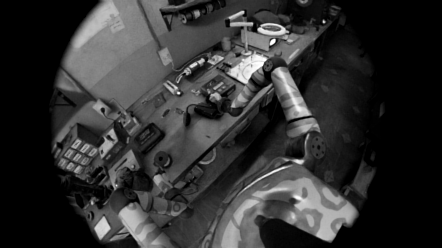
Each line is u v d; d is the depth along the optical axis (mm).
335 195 163
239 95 458
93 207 533
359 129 1277
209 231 208
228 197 238
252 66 840
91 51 504
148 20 617
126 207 219
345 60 1933
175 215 345
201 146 635
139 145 631
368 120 1296
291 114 286
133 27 596
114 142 641
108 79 666
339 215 141
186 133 683
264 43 925
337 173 1118
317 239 61
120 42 597
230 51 987
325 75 1806
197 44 983
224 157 1212
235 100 475
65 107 526
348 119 1379
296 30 1073
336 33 2496
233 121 674
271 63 327
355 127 1304
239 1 942
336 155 1213
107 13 448
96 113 710
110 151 629
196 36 929
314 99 1621
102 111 681
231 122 673
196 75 887
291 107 288
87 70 540
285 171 216
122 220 205
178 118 739
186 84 868
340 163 1159
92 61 537
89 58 515
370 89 1521
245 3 994
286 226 118
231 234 169
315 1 986
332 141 1301
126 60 687
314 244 58
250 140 1251
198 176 1157
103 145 645
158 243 191
